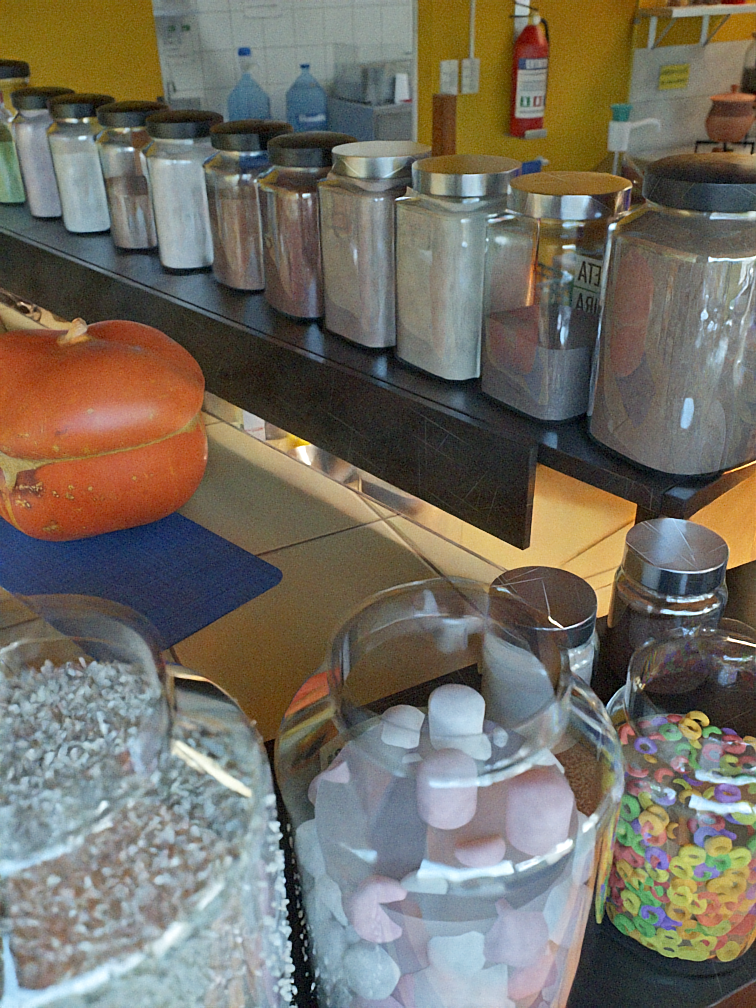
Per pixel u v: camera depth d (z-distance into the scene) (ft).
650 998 1.646
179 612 2.818
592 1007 1.633
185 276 4.367
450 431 2.980
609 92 12.231
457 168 2.941
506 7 11.036
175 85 17.788
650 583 2.167
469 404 3.019
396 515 3.305
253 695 2.494
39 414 2.767
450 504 3.112
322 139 3.533
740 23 12.724
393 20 19.193
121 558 3.087
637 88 12.374
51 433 2.765
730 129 12.037
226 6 17.596
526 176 2.805
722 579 2.177
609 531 4.294
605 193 2.572
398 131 18.086
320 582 2.950
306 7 18.278
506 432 2.838
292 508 3.363
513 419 2.911
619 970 1.692
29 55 8.982
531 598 2.036
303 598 2.877
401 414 3.136
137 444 2.889
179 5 16.678
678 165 2.319
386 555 3.079
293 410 3.629
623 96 12.361
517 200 2.663
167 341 3.189
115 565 3.051
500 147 11.833
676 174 2.276
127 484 2.946
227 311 3.903
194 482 3.165
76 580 2.979
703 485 2.518
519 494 2.846
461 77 11.155
